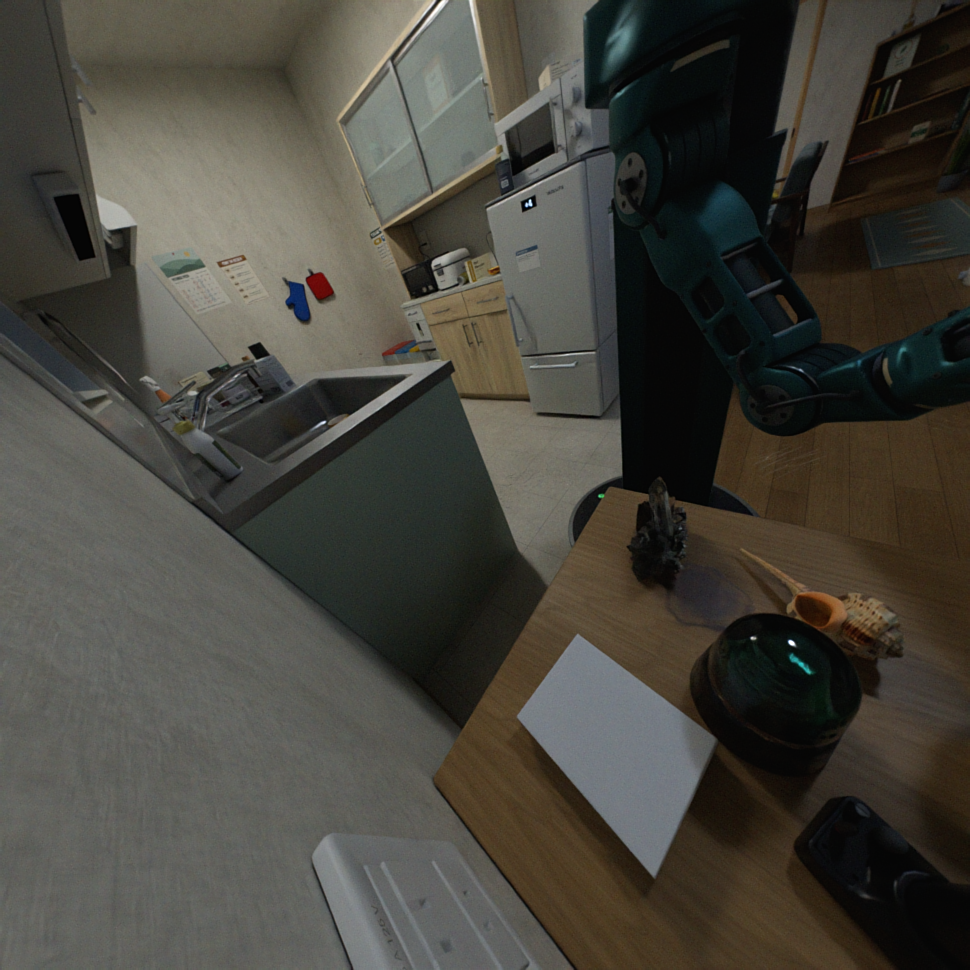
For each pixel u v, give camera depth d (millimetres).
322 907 90
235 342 2424
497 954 117
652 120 358
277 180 2410
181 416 780
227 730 121
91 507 196
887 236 2620
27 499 147
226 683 148
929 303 1744
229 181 2217
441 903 118
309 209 2600
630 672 274
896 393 271
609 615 317
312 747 160
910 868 150
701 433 745
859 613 220
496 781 248
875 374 285
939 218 2562
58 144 635
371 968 80
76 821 63
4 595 94
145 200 1958
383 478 768
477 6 1295
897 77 3094
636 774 209
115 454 376
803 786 199
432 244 2486
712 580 311
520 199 1385
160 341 2127
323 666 305
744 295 354
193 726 109
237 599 270
